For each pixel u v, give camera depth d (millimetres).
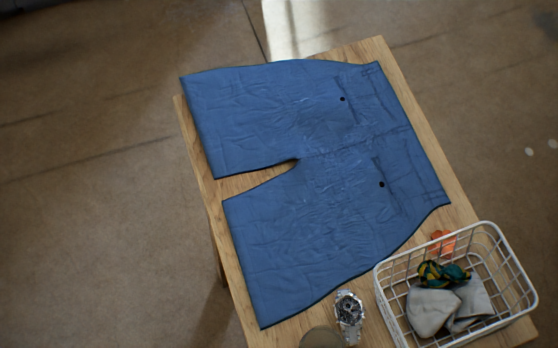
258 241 1123
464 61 2262
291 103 1257
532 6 2380
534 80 2222
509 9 2374
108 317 1838
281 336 1050
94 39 2316
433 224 1142
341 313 1015
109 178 2049
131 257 1923
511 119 2147
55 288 1879
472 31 2325
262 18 2359
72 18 2363
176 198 2015
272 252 1113
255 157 1203
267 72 1296
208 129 1231
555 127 2132
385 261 1017
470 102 2180
